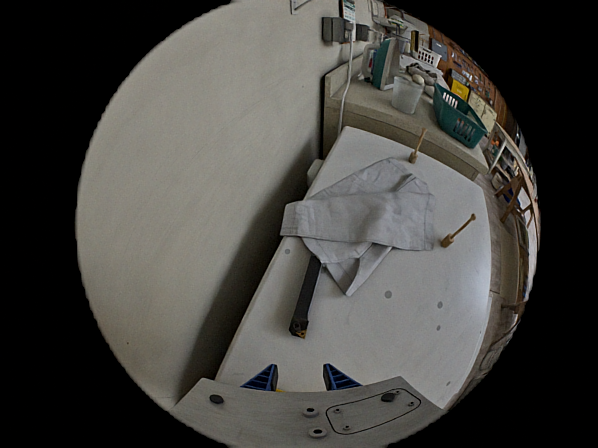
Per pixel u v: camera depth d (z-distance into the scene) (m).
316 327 0.262
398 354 0.229
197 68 0.128
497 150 1.371
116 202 0.107
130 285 0.139
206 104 0.178
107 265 0.099
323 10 0.224
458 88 1.868
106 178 0.083
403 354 0.227
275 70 0.262
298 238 0.333
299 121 0.450
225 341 0.449
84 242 0.056
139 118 0.097
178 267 0.232
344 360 0.234
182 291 0.248
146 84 0.077
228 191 0.302
